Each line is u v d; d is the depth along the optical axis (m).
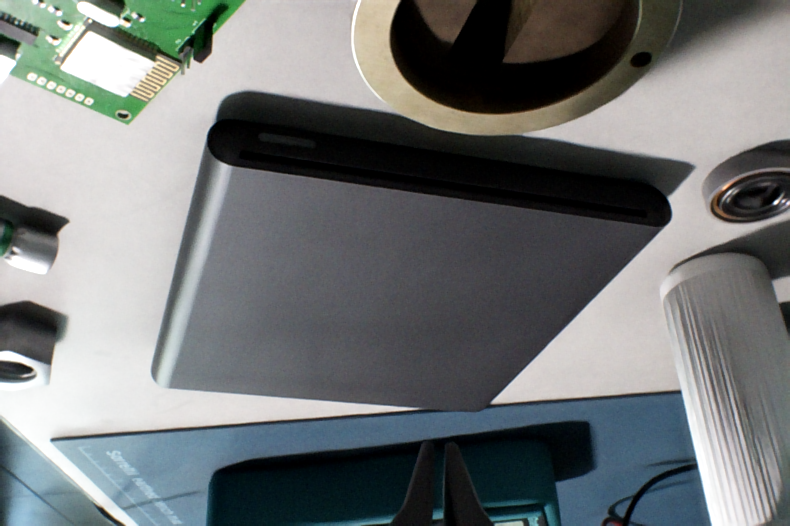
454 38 0.221
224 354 0.350
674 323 0.338
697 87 0.263
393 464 0.479
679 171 0.296
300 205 0.272
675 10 0.203
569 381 0.427
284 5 0.231
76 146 0.272
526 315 0.335
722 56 0.253
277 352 0.351
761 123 0.277
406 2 0.211
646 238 0.296
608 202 0.290
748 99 0.268
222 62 0.246
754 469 0.297
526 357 0.364
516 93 0.231
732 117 0.274
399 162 0.274
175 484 0.514
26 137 0.268
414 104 0.224
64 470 0.494
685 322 0.332
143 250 0.320
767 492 0.292
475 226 0.285
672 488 0.559
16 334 0.348
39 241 0.299
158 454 0.475
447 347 0.354
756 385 0.309
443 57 0.226
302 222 0.280
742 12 0.239
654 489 0.559
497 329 0.343
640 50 0.212
